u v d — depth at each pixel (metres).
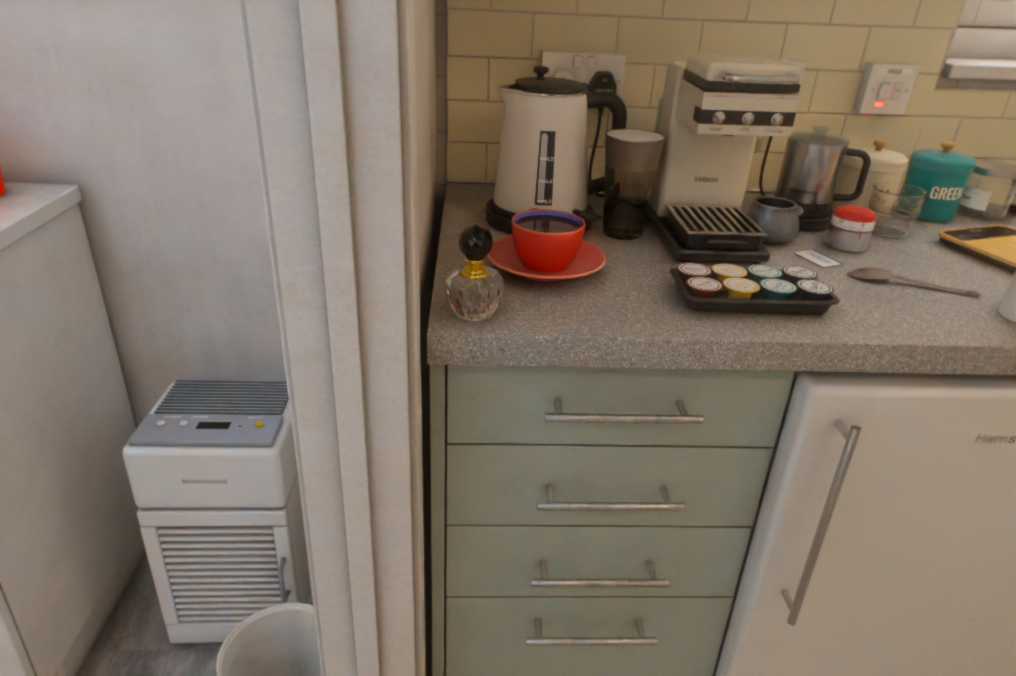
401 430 0.805
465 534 1.019
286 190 0.668
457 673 1.162
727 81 0.944
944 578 1.044
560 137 1.064
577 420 0.878
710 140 1.098
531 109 1.051
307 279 0.712
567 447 0.952
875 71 1.279
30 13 1.214
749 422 0.945
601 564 1.059
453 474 0.966
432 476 0.966
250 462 1.264
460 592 1.074
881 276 1.009
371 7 0.598
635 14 1.244
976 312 0.941
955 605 1.073
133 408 1.595
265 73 0.619
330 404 0.784
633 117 1.327
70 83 1.268
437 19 1.241
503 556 1.043
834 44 1.283
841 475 0.886
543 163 1.074
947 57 1.397
